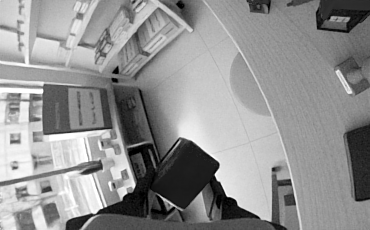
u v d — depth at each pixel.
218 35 0.965
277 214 0.354
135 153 1.269
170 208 1.109
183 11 1.155
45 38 0.782
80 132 0.892
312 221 0.126
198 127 1.098
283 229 0.055
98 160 1.127
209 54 1.021
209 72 1.029
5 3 0.394
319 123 0.138
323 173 0.129
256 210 0.792
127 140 1.550
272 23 0.169
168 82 1.278
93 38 1.115
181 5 1.118
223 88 0.967
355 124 0.103
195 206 1.118
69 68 0.932
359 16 0.070
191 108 1.134
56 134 0.727
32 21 0.475
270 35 0.175
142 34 1.141
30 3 0.349
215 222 0.051
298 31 0.146
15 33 0.567
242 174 0.880
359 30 0.088
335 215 0.106
